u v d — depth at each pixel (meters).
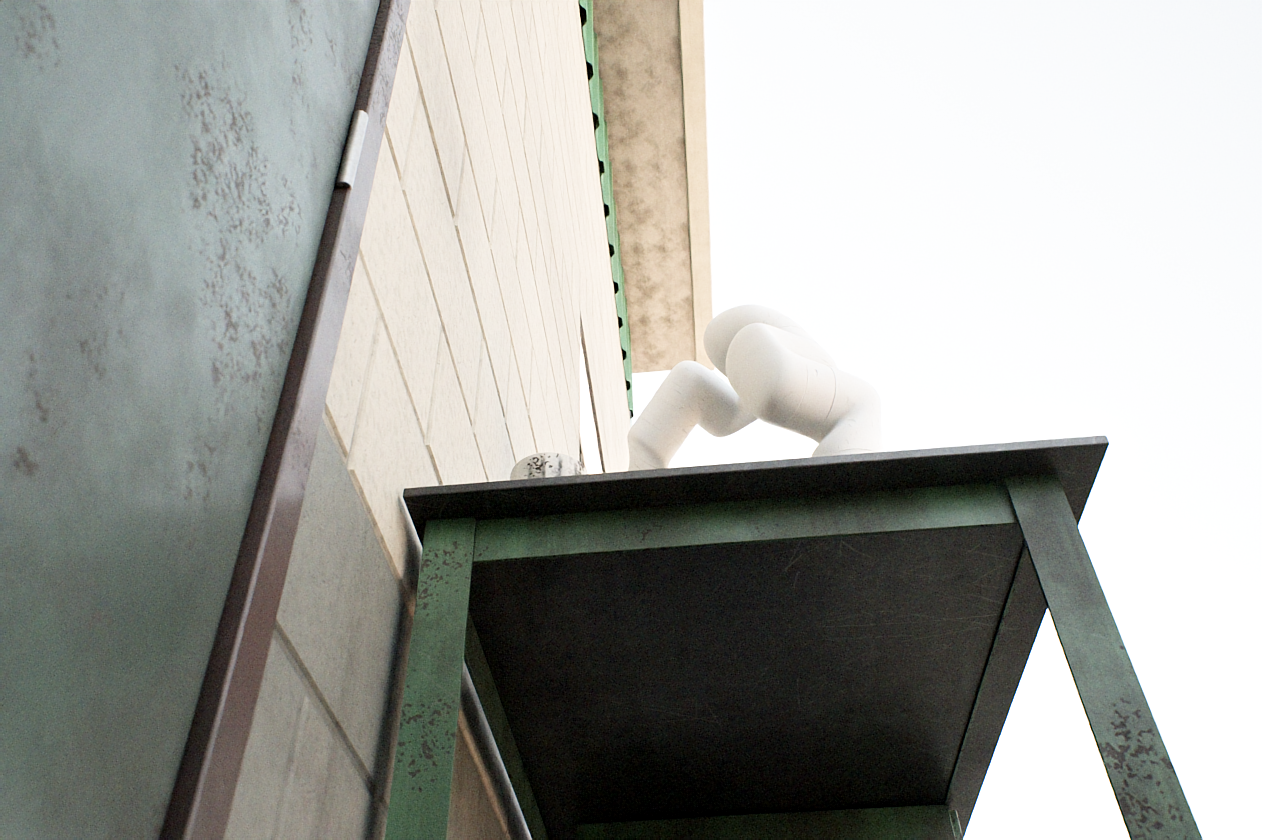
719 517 1.054
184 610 0.594
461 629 0.987
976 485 1.053
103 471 0.523
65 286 0.504
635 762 1.496
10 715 0.442
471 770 1.297
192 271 0.636
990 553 1.143
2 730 0.436
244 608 0.647
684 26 5.448
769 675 1.326
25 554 0.458
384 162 1.107
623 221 6.374
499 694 1.344
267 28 0.797
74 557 0.493
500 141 1.955
